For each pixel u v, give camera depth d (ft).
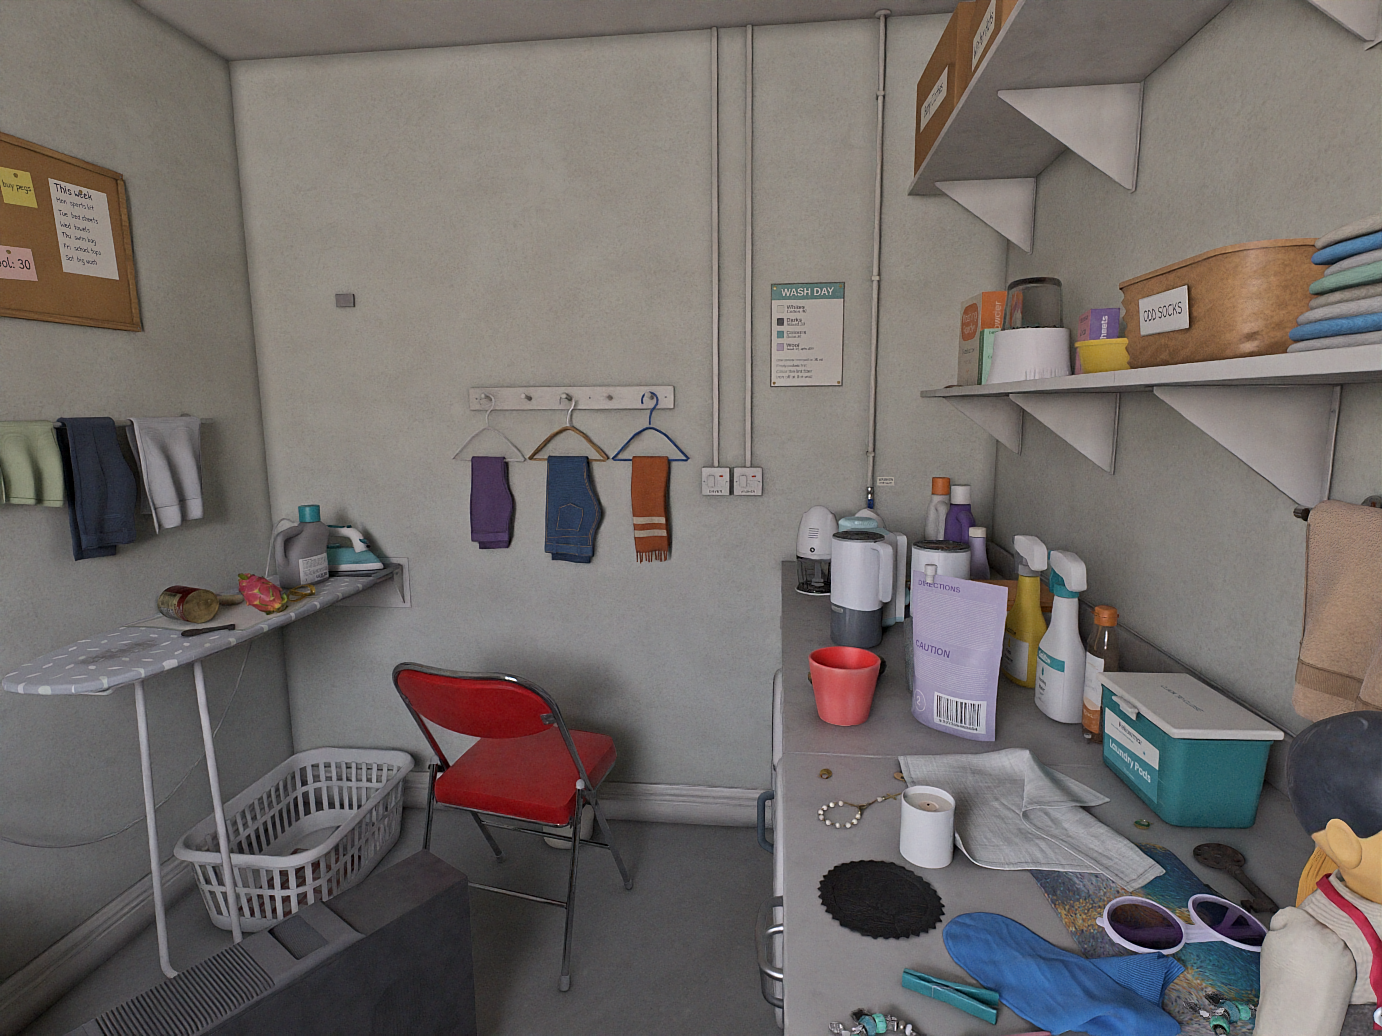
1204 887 2.402
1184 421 3.830
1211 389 2.832
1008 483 6.766
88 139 5.962
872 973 2.061
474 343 7.600
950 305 7.015
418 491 7.912
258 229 7.683
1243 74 3.366
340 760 8.072
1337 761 1.061
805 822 2.809
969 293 6.980
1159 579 4.067
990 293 5.994
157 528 6.281
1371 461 2.617
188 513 6.647
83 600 5.955
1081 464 5.133
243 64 7.444
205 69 7.162
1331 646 2.349
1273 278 2.244
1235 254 2.288
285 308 7.777
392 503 7.967
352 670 8.323
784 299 7.175
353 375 7.801
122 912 6.285
